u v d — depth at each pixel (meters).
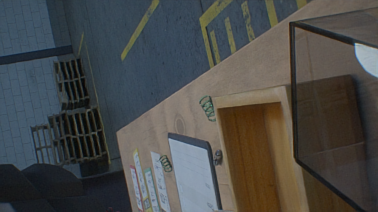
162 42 4.808
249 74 0.533
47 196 0.094
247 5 2.881
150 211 1.252
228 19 3.181
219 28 3.355
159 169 1.053
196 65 3.964
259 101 0.387
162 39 4.787
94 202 0.096
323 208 0.348
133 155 1.336
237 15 3.039
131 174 1.432
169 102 0.875
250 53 0.520
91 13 9.105
